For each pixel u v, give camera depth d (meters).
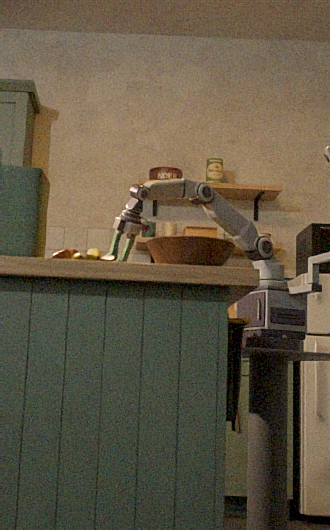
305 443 3.537
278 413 2.480
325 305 3.657
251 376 2.542
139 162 4.442
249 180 4.410
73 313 1.881
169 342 1.864
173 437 1.820
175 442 1.818
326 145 4.444
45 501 1.796
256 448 2.474
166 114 4.496
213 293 1.885
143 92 4.525
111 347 1.863
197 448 1.814
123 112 4.503
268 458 2.450
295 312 2.523
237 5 4.185
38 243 1.953
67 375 1.852
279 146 4.447
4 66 4.571
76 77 4.550
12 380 1.852
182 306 1.880
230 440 3.578
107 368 1.854
